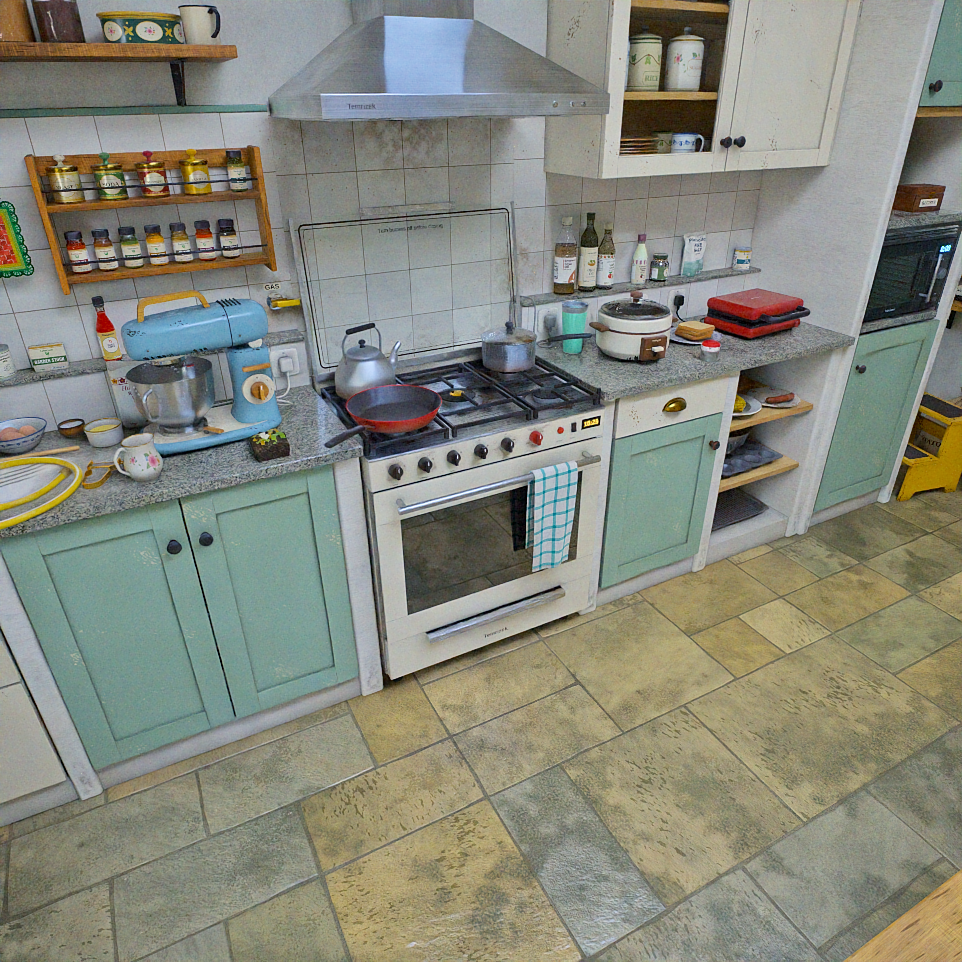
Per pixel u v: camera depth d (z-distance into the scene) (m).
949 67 2.210
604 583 2.513
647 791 1.897
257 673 1.965
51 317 1.811
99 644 1.700
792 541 2.964
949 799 1.861
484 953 1.536
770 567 2.801
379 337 2.067
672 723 2.104
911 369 2.864
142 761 1.928
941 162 2.653
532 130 2.210
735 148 2.218
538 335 2.478
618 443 2.235
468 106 1.593
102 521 1.566
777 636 2.440
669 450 2.378
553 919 1.600
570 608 2.419
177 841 1.776
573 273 2.431
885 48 2.209
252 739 2.063
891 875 1.679
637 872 1.696
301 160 1.932
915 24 2.114
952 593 2.641
